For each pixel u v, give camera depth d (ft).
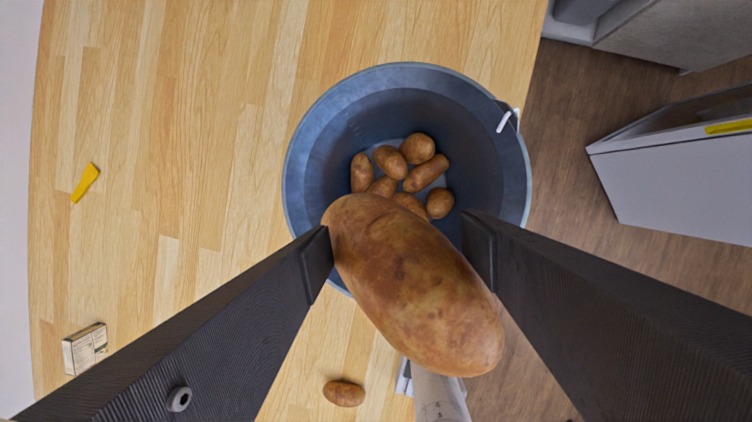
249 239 1.924
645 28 2.915
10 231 2.047
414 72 0.976
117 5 1.864
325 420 2.009
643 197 3.281
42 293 2.223
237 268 1.959
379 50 1.690
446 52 1.645
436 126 1.351
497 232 0.221
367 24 1.682
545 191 4.050
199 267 1.996
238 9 1.765
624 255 4.003
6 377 2.135
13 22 1.789
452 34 1.630
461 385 1.420
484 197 1.217
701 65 3.233
